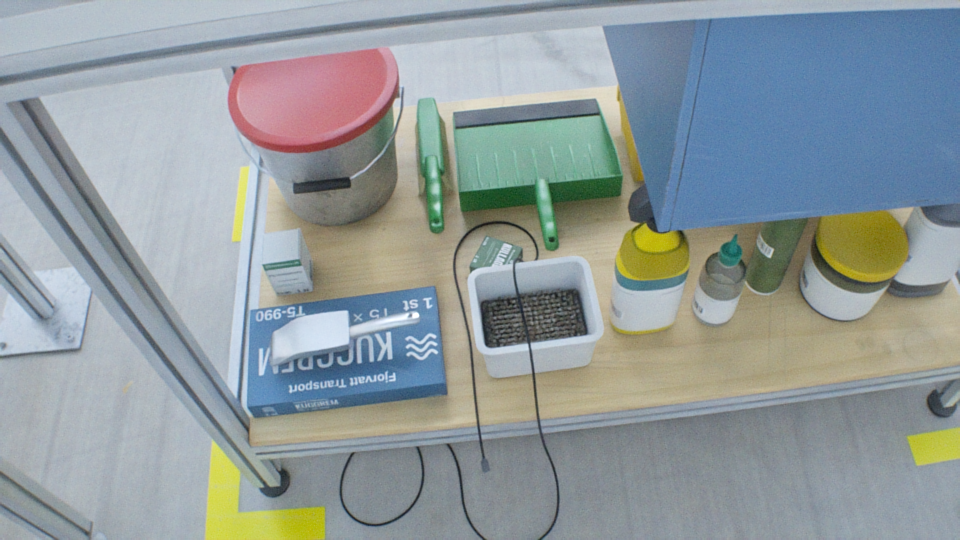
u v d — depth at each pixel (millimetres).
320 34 529
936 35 628
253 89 1119
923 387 1240
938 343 1068
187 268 1456
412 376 1050
